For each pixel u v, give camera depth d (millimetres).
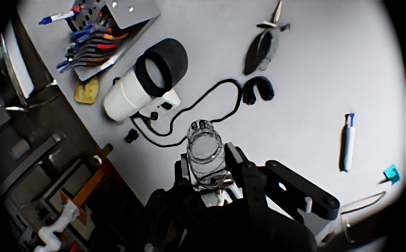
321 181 494
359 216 501
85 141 2313
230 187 601
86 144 2338
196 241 101
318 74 376
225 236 101
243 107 475
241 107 477
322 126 424
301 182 123
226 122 514
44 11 555
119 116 454
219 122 522
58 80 696
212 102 499
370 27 299
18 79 862
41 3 543
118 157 788
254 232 92
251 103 453
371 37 306
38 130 2751
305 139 455
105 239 1928
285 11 345
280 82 413
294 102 423
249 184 123
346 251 587
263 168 151
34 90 2242
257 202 110
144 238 107
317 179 496
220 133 539
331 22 324
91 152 2385
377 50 311
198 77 479
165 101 489
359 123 387
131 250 101
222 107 496
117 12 323
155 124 615
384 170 409
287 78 404
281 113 446
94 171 2611
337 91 376
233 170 170
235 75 443
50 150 2911
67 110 2143
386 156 393
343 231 549
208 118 529
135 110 440
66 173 2270
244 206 117
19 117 2864
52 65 667
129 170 805
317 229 100
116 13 320
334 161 453
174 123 583
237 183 163
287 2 337
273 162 144
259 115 469
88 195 1959
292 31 357
